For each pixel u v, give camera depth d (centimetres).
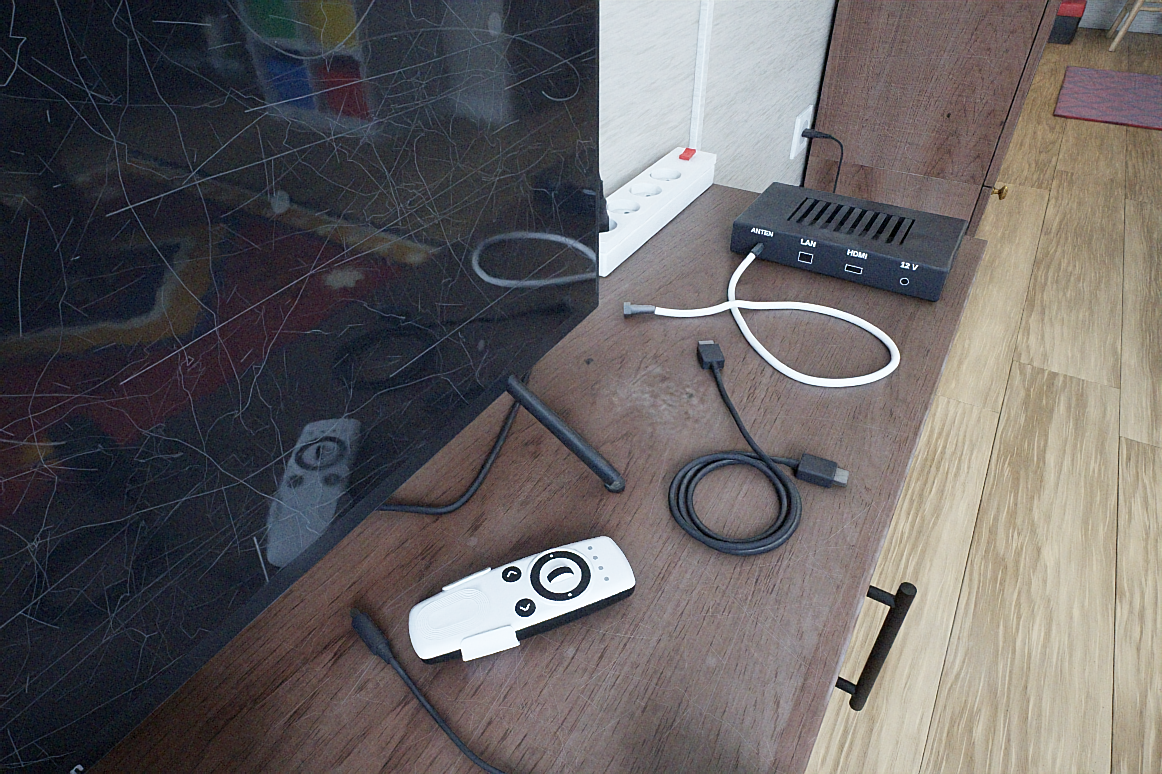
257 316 30.7
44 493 25.3
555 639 41.8
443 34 34.8
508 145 42.1
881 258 70.2
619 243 75.6
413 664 40.7
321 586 45.0
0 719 26.5
